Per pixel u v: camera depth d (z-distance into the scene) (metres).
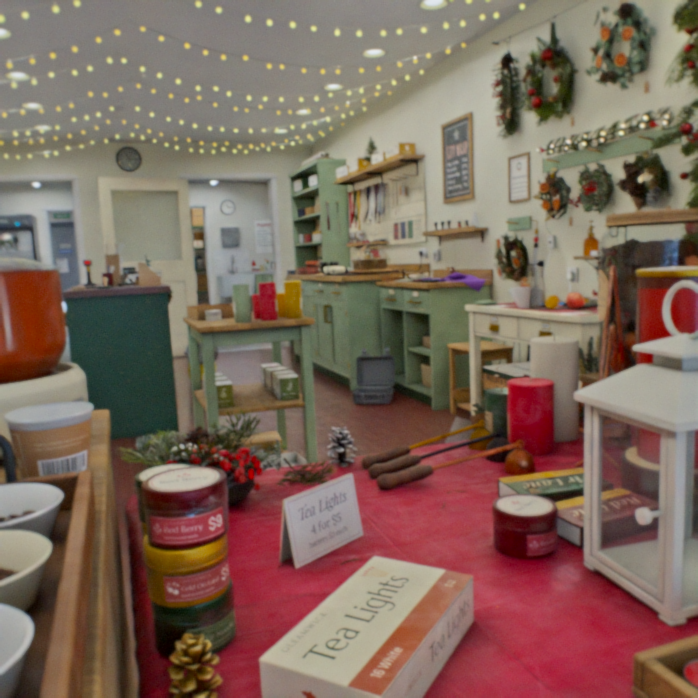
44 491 0.420
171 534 0.467
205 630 0.481
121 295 4.013
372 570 0.526
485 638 0.493
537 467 0.879
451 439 1.450
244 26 3.977
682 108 2.753
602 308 0.969
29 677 0.262
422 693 0.427
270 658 0.414
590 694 0.424
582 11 3.437
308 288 6.191
